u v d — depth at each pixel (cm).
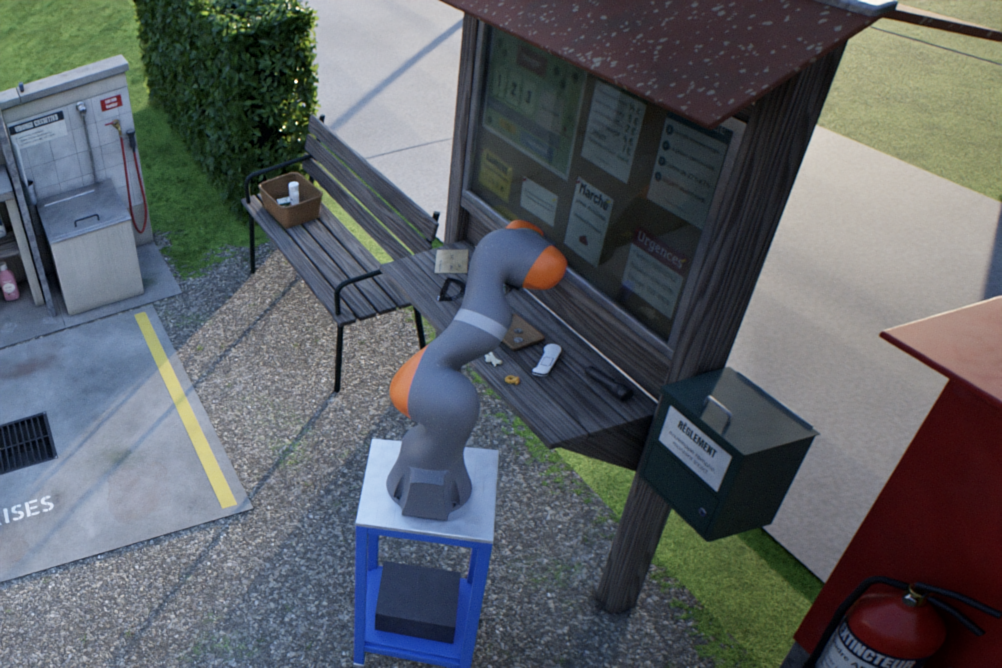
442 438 235.3
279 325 475.1
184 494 399.8
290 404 427.2
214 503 391.3
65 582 379.4
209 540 377.0
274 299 493.6
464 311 231.1
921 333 161.9
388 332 448.8
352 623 330.6
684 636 296.1
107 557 384.0
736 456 213.6
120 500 406.9
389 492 261.8
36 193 536.2
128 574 374.2
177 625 349.1
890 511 193.6
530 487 356.4
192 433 428.2
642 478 253.9
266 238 542.2
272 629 337.1
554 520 342.2
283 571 355.7
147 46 702.2
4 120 504.5
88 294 523.2
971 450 172.3
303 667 322.2
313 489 383.8
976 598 179.9
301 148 527.6
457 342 230.4
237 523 380.2
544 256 222.0
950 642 188.5
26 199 527.2
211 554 371.2
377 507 260.0
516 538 340.4
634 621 304.3
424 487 244.4
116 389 468.0
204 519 385.8
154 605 359.0
